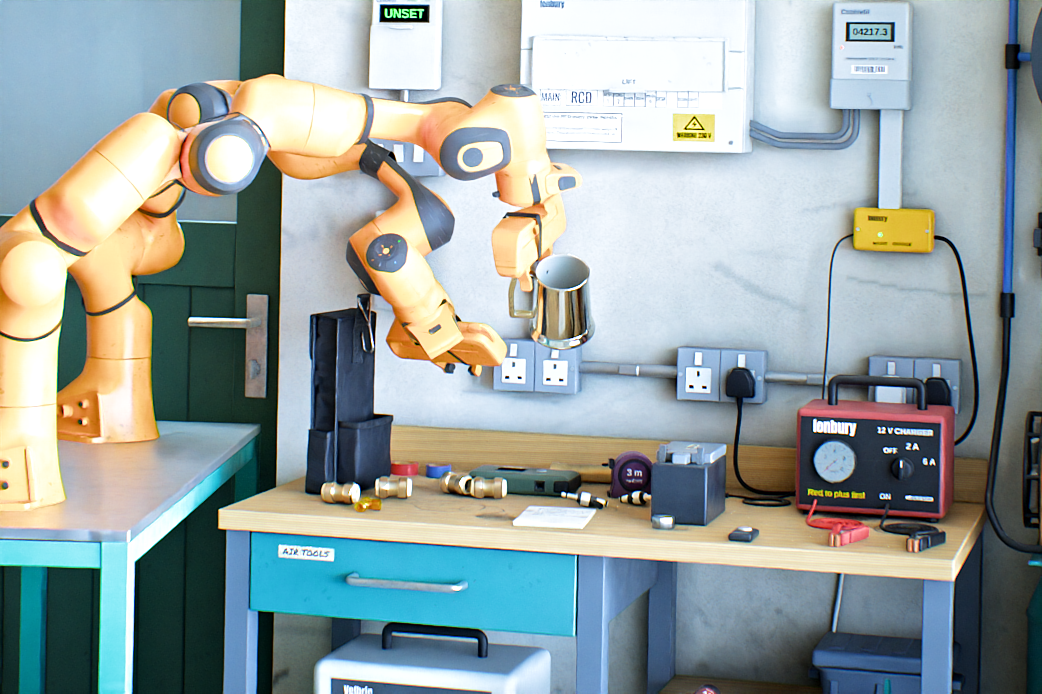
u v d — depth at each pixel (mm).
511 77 4145
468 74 4166
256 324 4425
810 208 4003
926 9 3951
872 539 3536
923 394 3755
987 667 3922
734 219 4038
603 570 3543
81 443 4086
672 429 4066
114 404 4110
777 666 4016
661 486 3636
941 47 3944
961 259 3935
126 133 3512
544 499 3844
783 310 4015
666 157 4070
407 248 3742
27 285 3367
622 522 3641
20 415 3437
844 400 3860
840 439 3720
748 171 4031
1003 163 3916
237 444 4134
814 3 4002
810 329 4002
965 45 3934
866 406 3784
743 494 3936
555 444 4088
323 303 4238
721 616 4042
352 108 3625
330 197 4235
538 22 4028
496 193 3751
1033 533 3902
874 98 3913
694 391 4013
